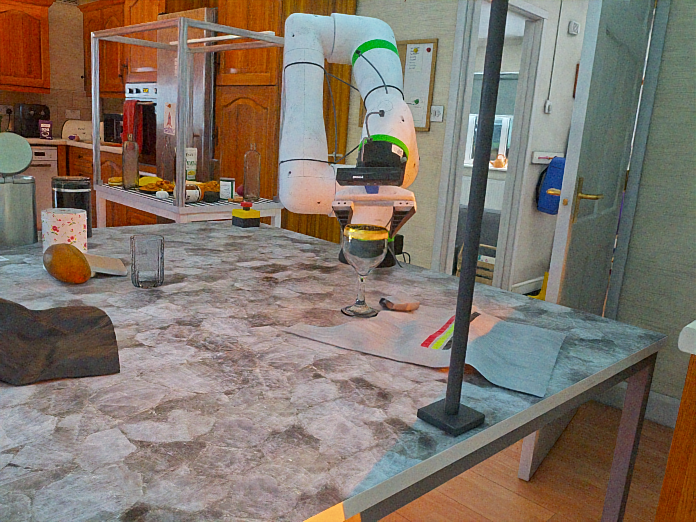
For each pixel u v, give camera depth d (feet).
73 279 3.796
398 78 4.756
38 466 1.850
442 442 2.188
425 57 10.693
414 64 10.875
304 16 4.889
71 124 18.674
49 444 1.978
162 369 2.645
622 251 8.639
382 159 3.722
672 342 8.334
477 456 2.382
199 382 2.542
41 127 17.410
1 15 16.534
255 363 2.790
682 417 3.037
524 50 13.491
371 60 4.769
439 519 6.040
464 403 2.527
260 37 8.917
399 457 2.065
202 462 1.945
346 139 12.292
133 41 10.536
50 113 18.973
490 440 2.360
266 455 2.016
